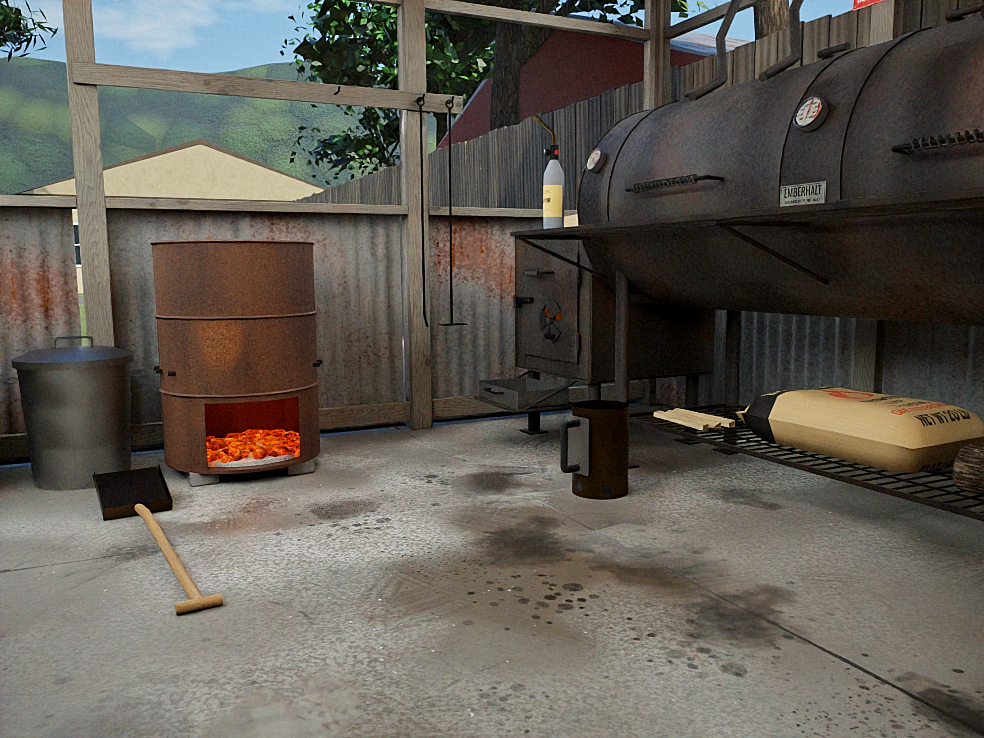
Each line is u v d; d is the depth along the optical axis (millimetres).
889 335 3086
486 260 3969
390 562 2101
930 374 2931
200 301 2753
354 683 1491
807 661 1559
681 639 1655
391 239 3758
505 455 3283
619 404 2762
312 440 3036
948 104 1739
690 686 1470
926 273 1884
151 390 3376
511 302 4054
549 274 3382
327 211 3521
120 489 2619
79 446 2799
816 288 2226
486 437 3633
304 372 2966
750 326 3734
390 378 3823
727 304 2692
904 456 2135
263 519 2471
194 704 1423
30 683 1501
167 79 3172
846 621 1731
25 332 3145
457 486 2825
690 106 2661
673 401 4269
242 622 1752
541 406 3245
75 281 3205
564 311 3293
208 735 1328
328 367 3690
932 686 1462
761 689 1457
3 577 2021
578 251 3194
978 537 2254
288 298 2869
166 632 1707
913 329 2983
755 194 2233
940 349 2897
